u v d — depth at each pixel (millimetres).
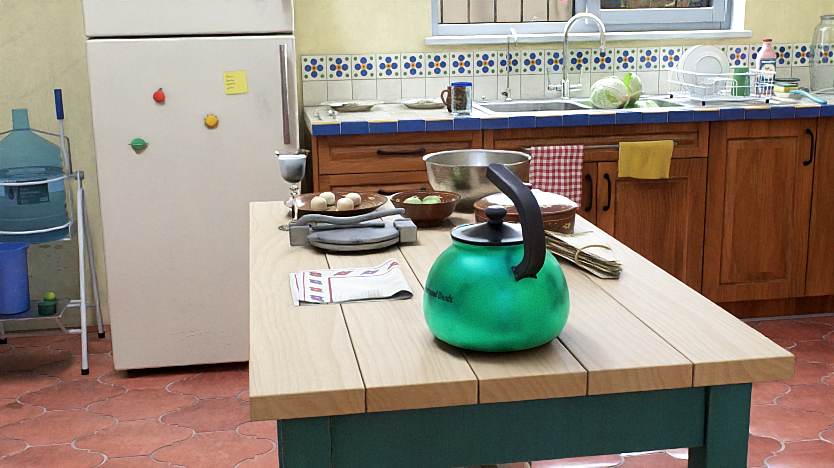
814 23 4526
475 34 4423
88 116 4122
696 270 4062
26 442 3178
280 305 1677
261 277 1849
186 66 3463
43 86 4069
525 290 1389
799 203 4069
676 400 1448
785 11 4492
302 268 1906
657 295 1696
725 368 1393
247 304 3680
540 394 1357
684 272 4058
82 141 4140
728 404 1451
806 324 4168
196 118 3507
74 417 3356
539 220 1360
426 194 2324
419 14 4242
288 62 3514
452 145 3797
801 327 4132
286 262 1952
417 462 1405
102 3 3376
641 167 3857
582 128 3857
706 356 1407
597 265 1842
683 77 4176
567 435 1433
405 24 4242
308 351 1454
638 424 1447
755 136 3976
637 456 3002
